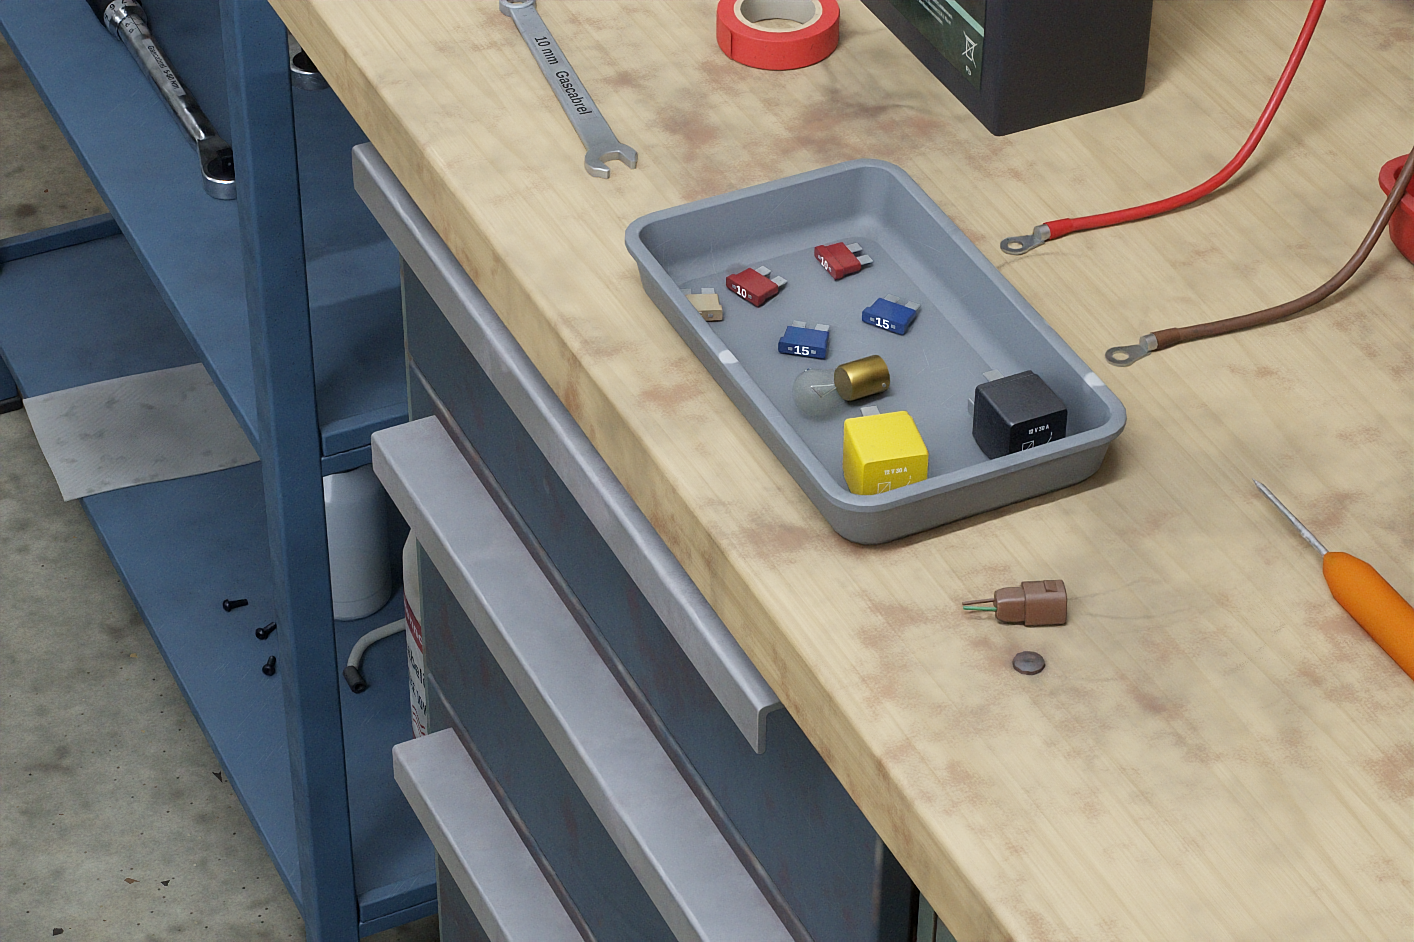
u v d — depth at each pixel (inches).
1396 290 56.34
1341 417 53.70
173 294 81.65
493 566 64.14
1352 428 53.49
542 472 62.40
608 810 59.63
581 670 61.92
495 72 61.30
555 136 59.71
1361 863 46.14
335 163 86.01
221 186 84.44
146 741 98.47
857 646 49.47
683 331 54.53
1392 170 56.59
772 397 53.80
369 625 94.65
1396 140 59.81
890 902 53.15
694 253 56.32
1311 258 57.03
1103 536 51.41
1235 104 60.66
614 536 55.39
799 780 54.57
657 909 63.13
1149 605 50.20
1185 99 60.77
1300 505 52.01
